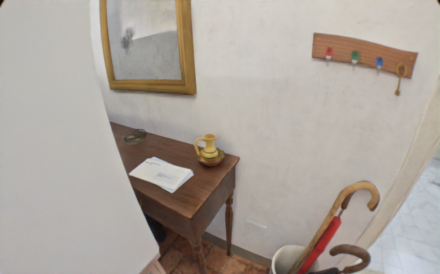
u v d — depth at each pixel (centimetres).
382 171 45.1
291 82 49.9
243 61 54.2
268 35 47.0
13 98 10.5
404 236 92.7
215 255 110.2
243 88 58.4
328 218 51.8
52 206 15.8
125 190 26.5
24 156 12.4
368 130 43.6
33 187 13.5
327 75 43.9
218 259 107.5
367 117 42.4
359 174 50.0
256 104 58.6
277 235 81.6
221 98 64.2
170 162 69.0
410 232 94.0
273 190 70.8
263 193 74.1
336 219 53.2
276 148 62.0
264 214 79.5
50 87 14.0
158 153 75.3
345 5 32.5
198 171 63.5
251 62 53.2
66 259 17.0
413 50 27.7
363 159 47.5
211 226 107.5
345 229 60.7
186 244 117.9
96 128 20.5
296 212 69.7
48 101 14.2
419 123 32.6
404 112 35.1
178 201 50.9
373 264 82.6
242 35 50.6
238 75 57.2
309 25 40.3
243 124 64.5
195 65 63.4
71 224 18.4
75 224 18.9
